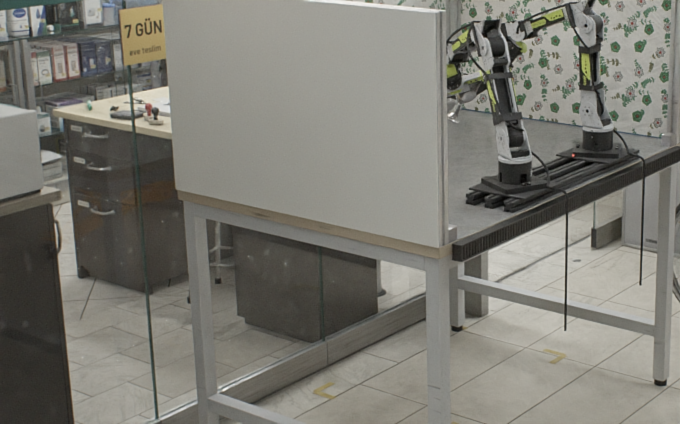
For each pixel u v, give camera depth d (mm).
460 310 4841
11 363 3469
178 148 3573
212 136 3481
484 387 4371
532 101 4480
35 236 3470
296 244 4618
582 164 3795
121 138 5067
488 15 4505
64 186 6520
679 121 4133
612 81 4275
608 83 4286
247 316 4865
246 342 4758
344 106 3176
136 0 7167
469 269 4980
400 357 4621
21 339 3484
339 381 4419
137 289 5292
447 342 3221
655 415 4160
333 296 4680
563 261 5658
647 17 4145
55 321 3569
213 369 3782
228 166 3471
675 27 4059
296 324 4714
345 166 3220
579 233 6054
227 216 3543
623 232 5848
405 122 3074
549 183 3477
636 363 4569
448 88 3858
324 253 4600
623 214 5826
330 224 3305
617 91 4272
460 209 3425
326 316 4664
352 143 3189
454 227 3154
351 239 3288
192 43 3443
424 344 4739
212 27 3384
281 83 3284
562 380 4426
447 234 3130
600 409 4203
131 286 5311
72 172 5307
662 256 4255
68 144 5278
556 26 4353
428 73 2999
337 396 4301
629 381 4418
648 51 4171
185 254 5375
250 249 4769
